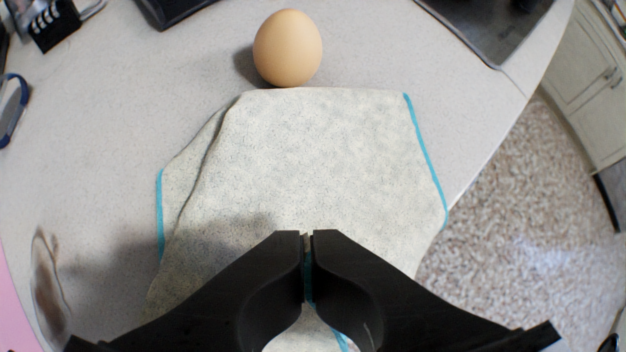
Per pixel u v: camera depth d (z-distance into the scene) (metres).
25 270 0.125
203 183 0.144
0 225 0.129
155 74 0.183
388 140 0.174
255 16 0.206
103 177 0.156
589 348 0.880
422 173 0.170
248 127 0.148
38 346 0.104
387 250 0.152
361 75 0.194
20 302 0.114
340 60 0.197
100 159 0.160
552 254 1.087
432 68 0.203
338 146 0.167
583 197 1.216
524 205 1.157
